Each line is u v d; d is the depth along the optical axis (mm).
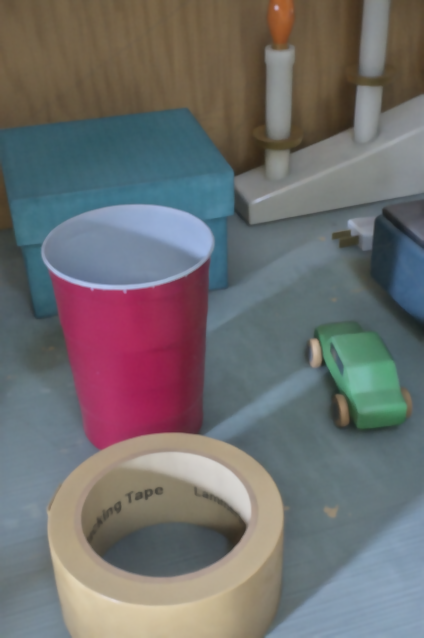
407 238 568
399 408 492
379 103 721
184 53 707
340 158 728
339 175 725
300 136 707
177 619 357
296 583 420
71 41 673
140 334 439
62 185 576
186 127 656
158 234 496
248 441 504
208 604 356
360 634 396
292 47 676
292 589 417
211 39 708
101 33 677
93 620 370
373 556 432
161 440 434
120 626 363
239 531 429
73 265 488
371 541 440
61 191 569
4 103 681
